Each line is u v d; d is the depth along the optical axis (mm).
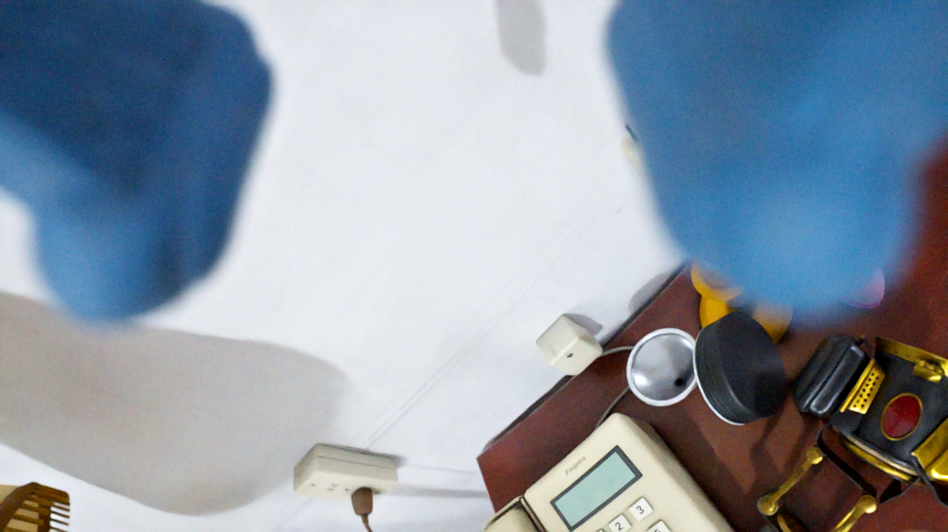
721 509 255
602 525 271
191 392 324
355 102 225
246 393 342
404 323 340
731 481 260
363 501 412
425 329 351
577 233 333
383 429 429
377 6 196
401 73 222
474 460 535
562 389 443
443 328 356
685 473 277
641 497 260
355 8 193
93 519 428
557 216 316
